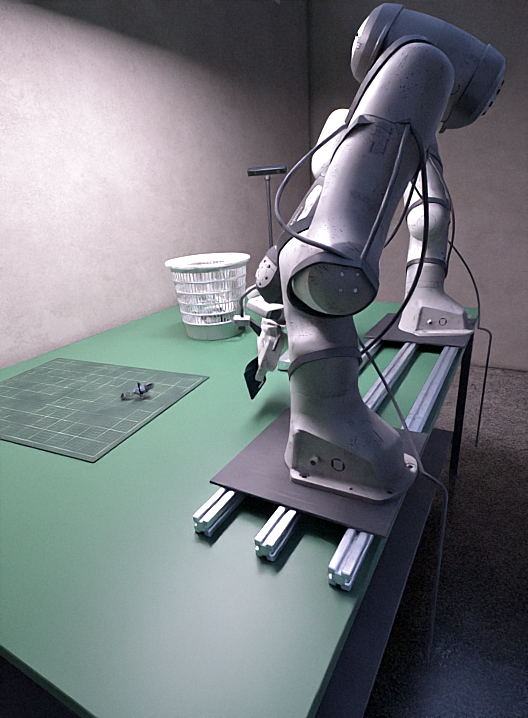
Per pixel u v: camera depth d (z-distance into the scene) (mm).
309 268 549
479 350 3140
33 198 1493
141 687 465
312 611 536
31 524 717
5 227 1426
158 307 2084
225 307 1525
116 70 1709
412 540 1371
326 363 656
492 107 2619
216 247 2412
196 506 732
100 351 1537
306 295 574
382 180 568
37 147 1482
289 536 647
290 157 2991
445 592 1457
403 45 557
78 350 1564
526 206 2707
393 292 3297
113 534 683
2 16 1335
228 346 1494
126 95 1766
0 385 1291
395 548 1346
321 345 656
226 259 1687
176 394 1149
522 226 2753
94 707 449
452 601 1424
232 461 784
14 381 1314
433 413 971
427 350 1332
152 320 1885
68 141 1576
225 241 2477
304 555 618
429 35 593
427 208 601
